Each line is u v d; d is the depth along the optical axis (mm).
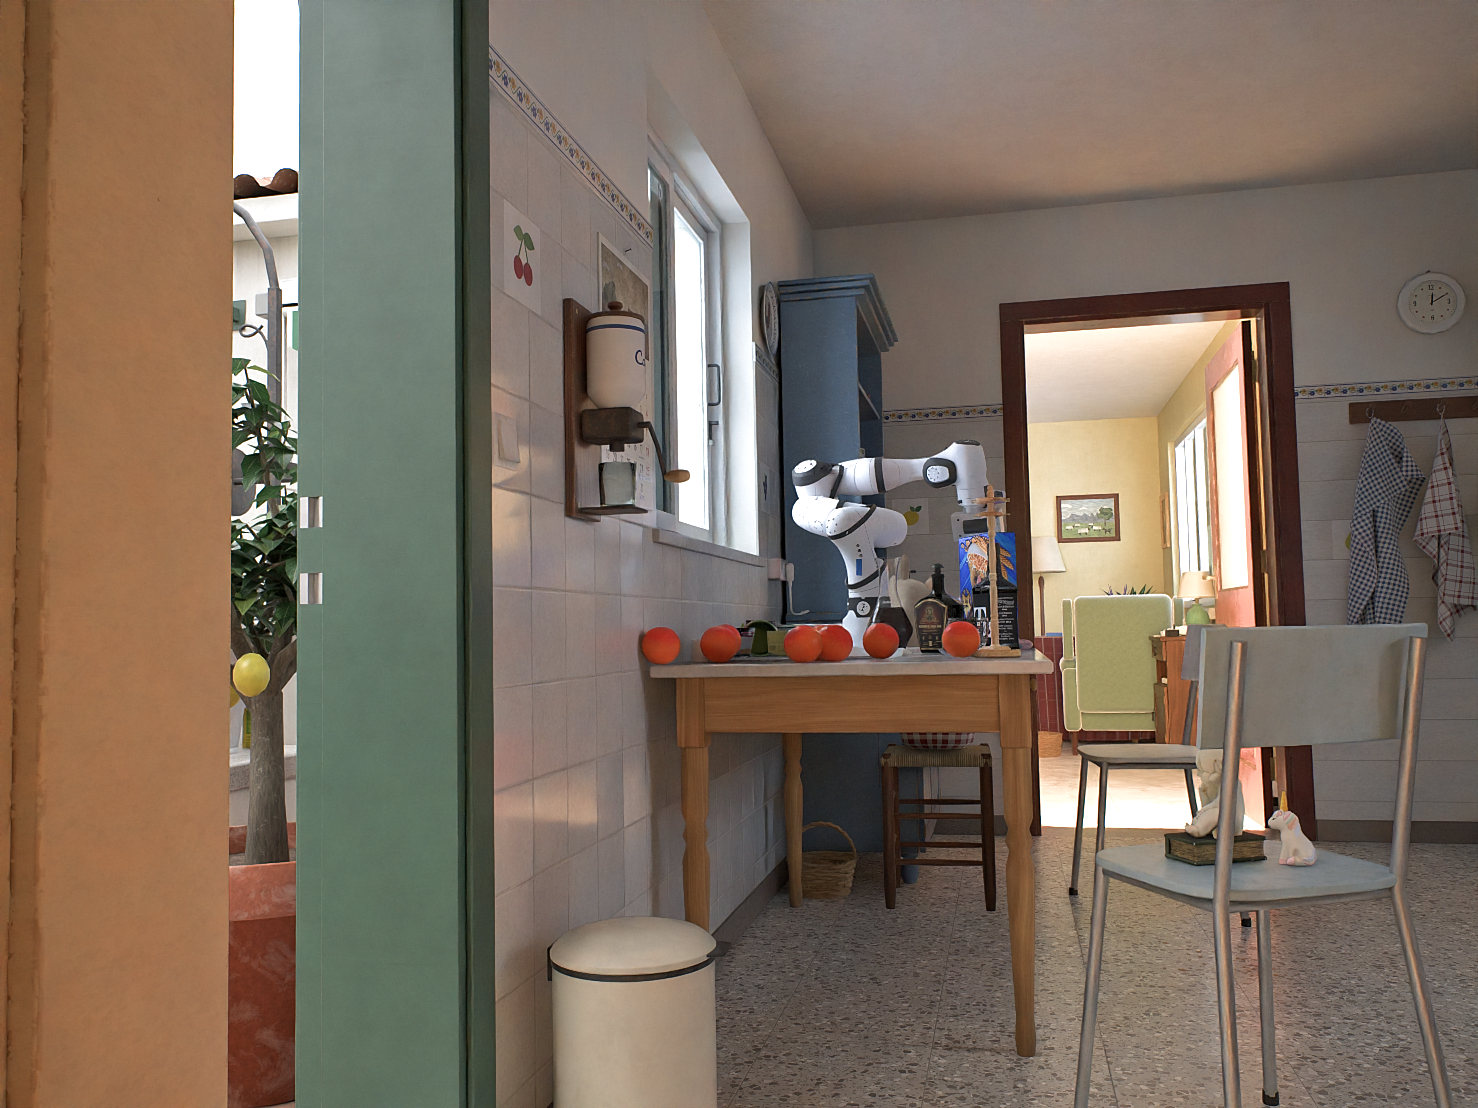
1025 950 2292
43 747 429
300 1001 1679
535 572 1909
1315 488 4520
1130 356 7220
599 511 2083
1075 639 7453
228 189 543
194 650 510
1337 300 4547
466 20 1718
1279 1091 2097
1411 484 4438
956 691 2345
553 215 2039
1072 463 9470
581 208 2179
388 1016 1636
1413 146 4244
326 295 1719
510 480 1824
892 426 4885
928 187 4549
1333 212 4568
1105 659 7384
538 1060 1857
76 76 455
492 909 1700
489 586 1725
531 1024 1835
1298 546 4517
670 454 3139
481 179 1744
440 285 1681
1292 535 4524
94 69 464
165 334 499
